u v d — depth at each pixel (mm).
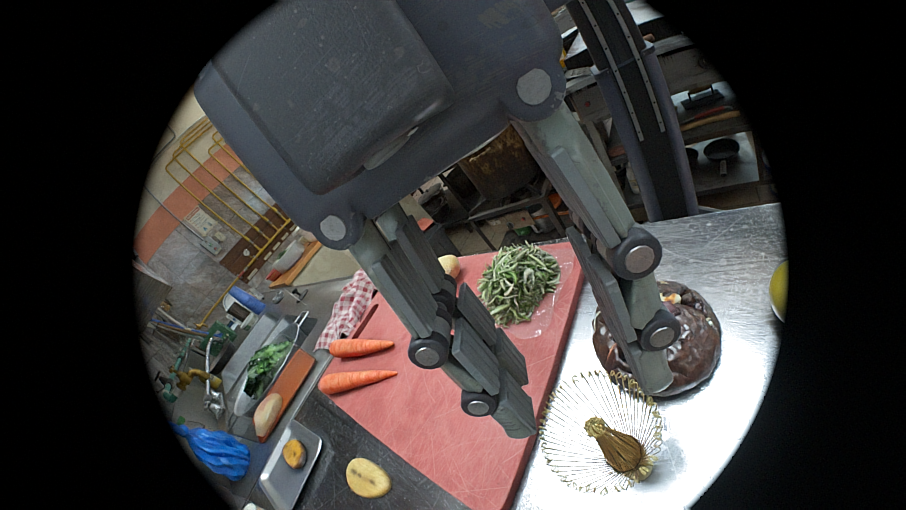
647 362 97
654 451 177
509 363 141
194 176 2688
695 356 176
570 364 263
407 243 112
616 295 85
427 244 127
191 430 495
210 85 58
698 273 236
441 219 2843
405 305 92
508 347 146
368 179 70
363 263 90
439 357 101
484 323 133
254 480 470
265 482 432
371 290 658
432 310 105
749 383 161
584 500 184
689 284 235
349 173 50
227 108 62
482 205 1631
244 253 3010
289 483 400
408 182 74
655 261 77
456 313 133
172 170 2542
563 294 305
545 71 57
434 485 264
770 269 191
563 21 2412
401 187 75
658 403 196
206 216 2799
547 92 59
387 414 353
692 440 166
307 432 443
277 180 71
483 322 132
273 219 3295
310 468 378
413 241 113
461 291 134
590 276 116
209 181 2828
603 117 1083
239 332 1713
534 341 289
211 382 1145
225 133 65
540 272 319
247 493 456
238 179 3015
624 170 1559
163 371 939
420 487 271
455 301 140
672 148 731
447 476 249
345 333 597
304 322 1055
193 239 2700
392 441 318
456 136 67
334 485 343
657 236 289
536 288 319
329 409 469
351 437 387
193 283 2677
